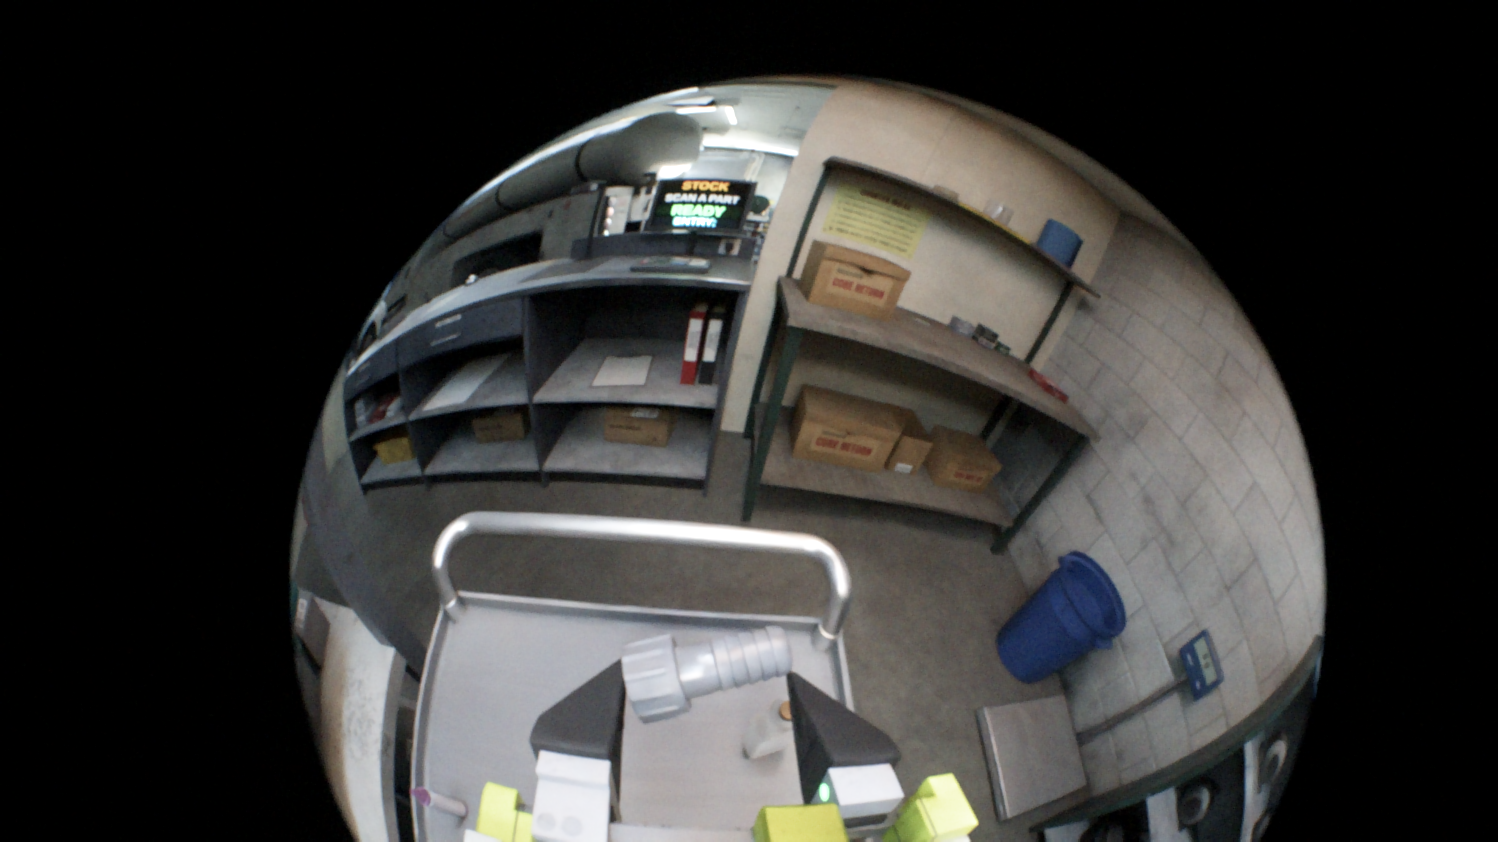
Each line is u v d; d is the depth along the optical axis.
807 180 0.919
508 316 0.787
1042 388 1.386
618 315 1.408
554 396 1.146
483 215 0.998
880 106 0.454
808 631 0.431
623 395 1.229
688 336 1.188
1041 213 0.899
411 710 0.390
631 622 0.380
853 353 1.702
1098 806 0.944
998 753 1.261
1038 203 0.846
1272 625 0.530
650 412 1.522
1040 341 1.550
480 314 0.719
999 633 1.667
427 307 0.692
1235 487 0.711
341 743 0.123
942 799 0.117
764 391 1.843
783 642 0.150
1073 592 1.209
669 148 1.534
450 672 0.280
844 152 0.777
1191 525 0.969
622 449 1.563
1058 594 1.295
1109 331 1.196
